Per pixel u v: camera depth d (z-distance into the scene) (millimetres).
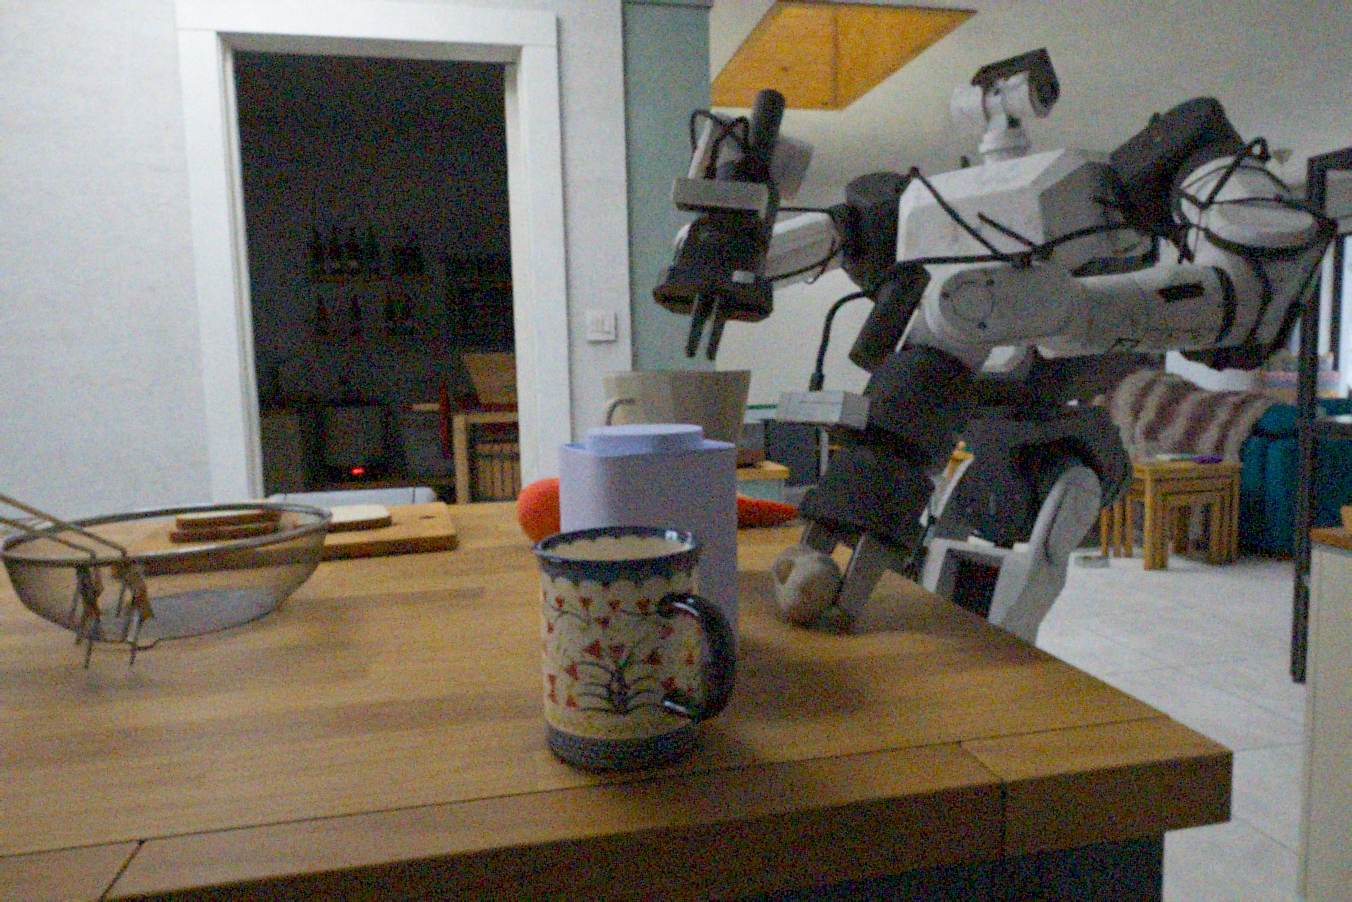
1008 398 1119
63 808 416
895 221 1237
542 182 2543
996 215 1046
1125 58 4405
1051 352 741
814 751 456
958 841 418
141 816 406
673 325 2692
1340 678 1548
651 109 2620
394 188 5409
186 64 2332
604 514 559
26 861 371
